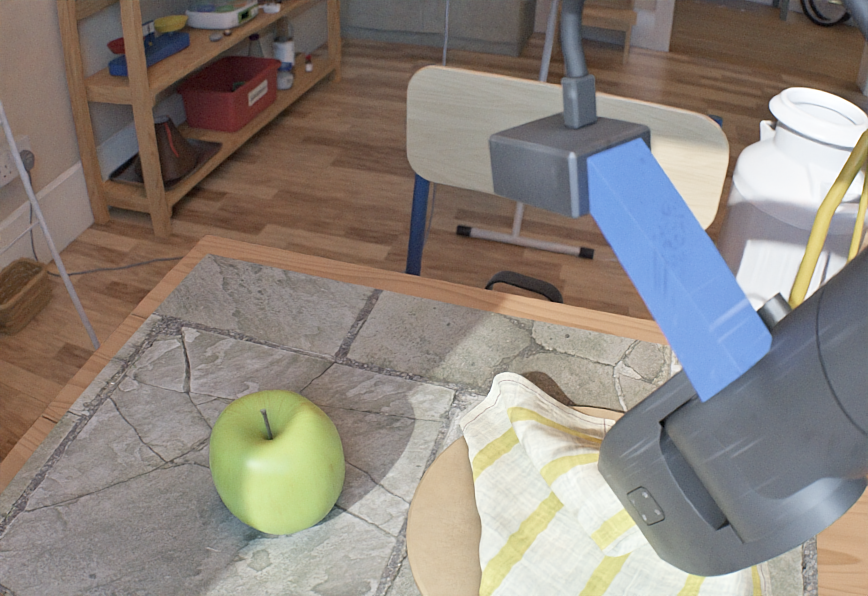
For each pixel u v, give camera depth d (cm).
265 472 35.5
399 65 321.3
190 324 54.3
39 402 145.0
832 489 21.5
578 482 37.0
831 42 415.6
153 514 39.5
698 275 22.7
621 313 179.2
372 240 203.3
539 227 211.3
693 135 81.1
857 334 18.2
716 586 33.7
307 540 39.0
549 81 310.5
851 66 375.4
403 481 42.9
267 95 251.0
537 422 42.4
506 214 216.7
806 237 134.4
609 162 23.7
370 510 41.0
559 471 38.3
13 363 154.5
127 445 43.8
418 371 51.0
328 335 53.9
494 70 319.2
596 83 311.5
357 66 319.5
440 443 45.6
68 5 168.6
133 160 217.8
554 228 211.1
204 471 42.6
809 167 133.2
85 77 192.7
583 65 24.8
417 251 102.7
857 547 37.7
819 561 37.2
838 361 18.8
